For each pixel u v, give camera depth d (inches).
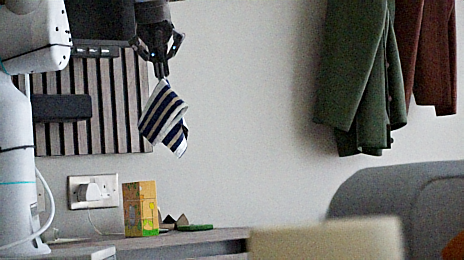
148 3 87.87
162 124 88.99
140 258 93.32
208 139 118.70
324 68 126.52
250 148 122.34
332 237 17.10
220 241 98.95
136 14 88.79
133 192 93.83
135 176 112.25
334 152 130.56
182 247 96.21
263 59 124.78
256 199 122.21
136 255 93.09
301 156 127.12
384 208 40.84
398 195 40.78
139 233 92.76
